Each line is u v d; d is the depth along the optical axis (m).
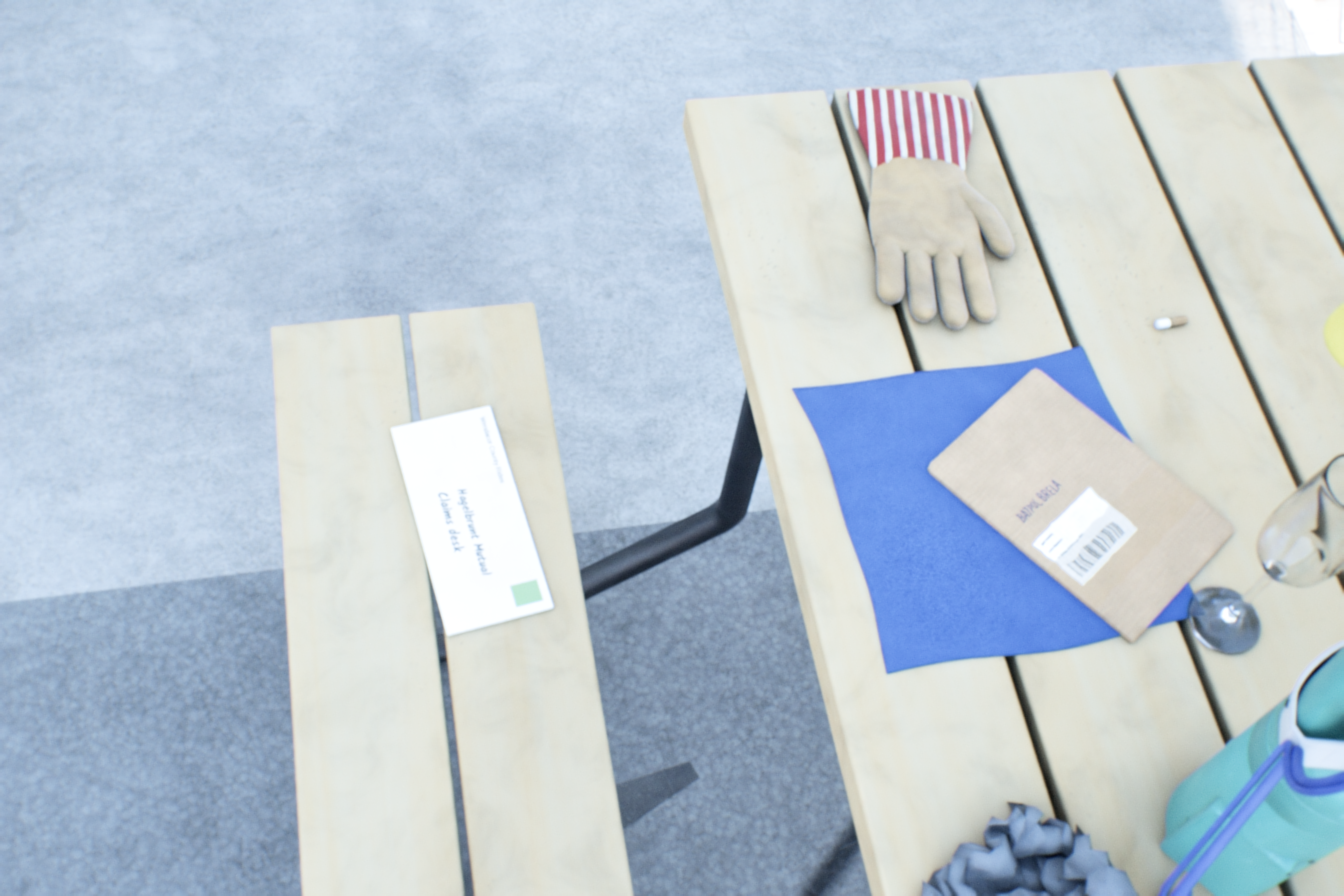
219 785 1.778
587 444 2.069
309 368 1.556
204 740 1.805
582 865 1.313
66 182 2.226
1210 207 1.381
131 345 2.088
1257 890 1.000
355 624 1.412
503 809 1.332
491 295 2.187
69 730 1.796
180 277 2.155
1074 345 1.297
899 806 1.056
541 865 1.309
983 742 1.086
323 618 1.412
